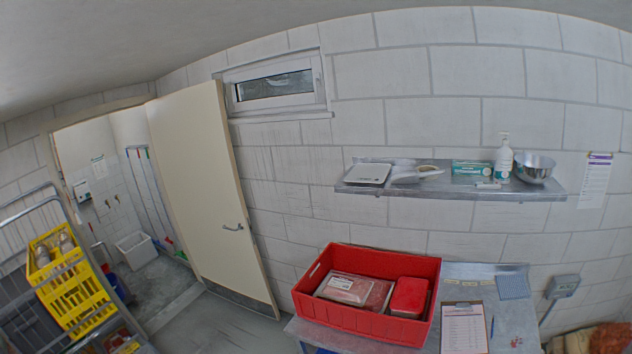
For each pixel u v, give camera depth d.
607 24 0.376
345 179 1.035
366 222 1.331
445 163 1.037
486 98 0.865
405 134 1.090
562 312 0.831
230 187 1.551
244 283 1.905
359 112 1.157
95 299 0.820
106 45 0.607
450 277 1.102
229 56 1.390
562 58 0.613
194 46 1.096
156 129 1.754
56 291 0.616
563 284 0.742
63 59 0.506
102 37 0.526
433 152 1.055
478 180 0.857
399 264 1.134
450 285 1.049
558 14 0.546
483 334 0.702
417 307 0.850
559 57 0.620
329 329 0.954
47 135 0.995
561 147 0.729
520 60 0.732
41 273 0.563
